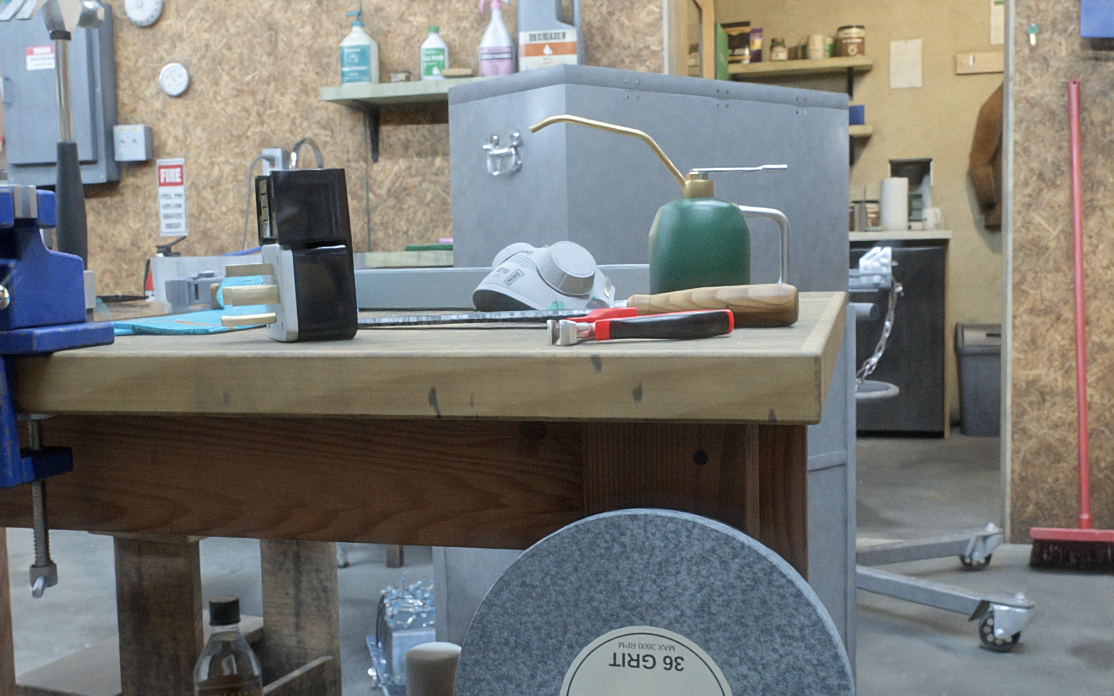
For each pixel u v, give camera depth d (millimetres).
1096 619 2645
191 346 700
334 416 636
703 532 581
